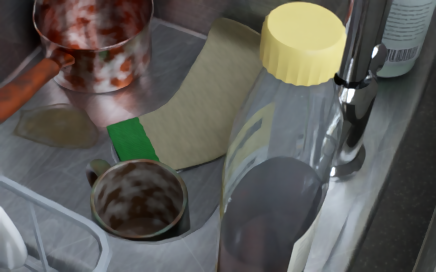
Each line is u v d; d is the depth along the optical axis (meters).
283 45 0.248
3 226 0.260
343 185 0.475
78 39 0.814
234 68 0.787
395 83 0.547
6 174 0.679
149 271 0.424
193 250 0.436
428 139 0.510
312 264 0.431
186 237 0.442
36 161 0.692
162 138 0.711
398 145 0.500
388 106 0.529
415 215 0.462
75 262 0.426
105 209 0.610
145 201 0.631
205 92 0.763
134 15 0.817
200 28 0.828
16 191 0.335
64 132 0.720
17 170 0.683
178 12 0.828
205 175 0.688
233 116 0.740
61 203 0.658
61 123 0.728
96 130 0.722
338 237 0.445
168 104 0.749
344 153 0.464
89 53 0.711
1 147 0.703
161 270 0.425
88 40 0.814
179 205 0.608
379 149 0.498
